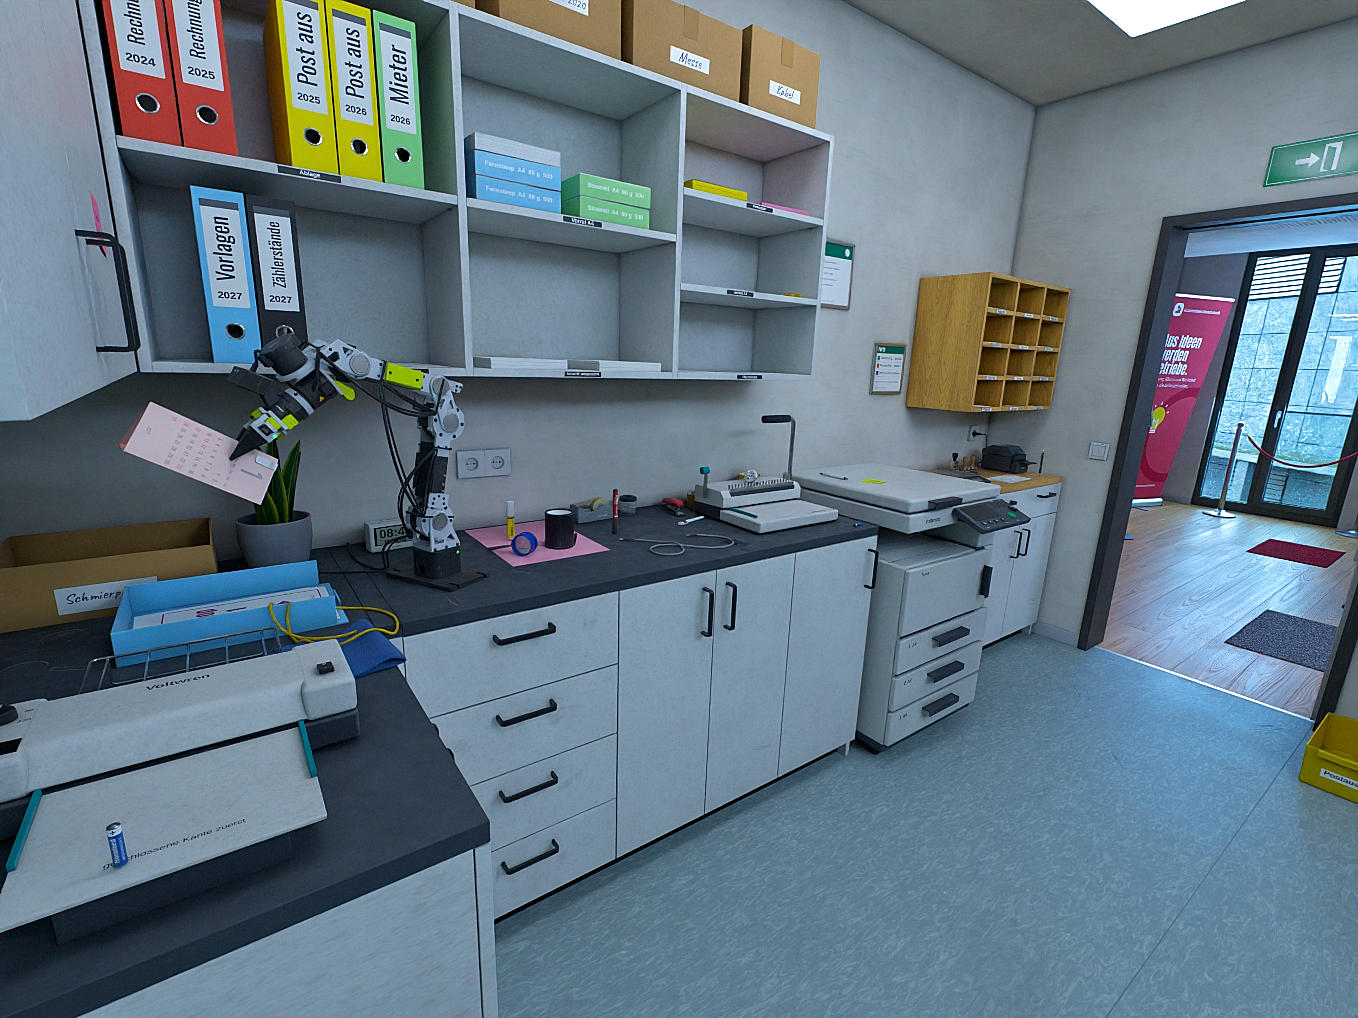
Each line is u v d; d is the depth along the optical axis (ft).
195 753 2.488
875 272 9.114
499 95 5.621
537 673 4.795
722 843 6.284
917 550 7.706
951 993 4.861
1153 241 9.531
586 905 5.520
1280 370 21.459
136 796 2.238
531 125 5.837
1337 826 6.843
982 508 7.506
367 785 2.570
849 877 5.924
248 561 4.717
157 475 4.796
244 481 3.699
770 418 7.345
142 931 1.901
